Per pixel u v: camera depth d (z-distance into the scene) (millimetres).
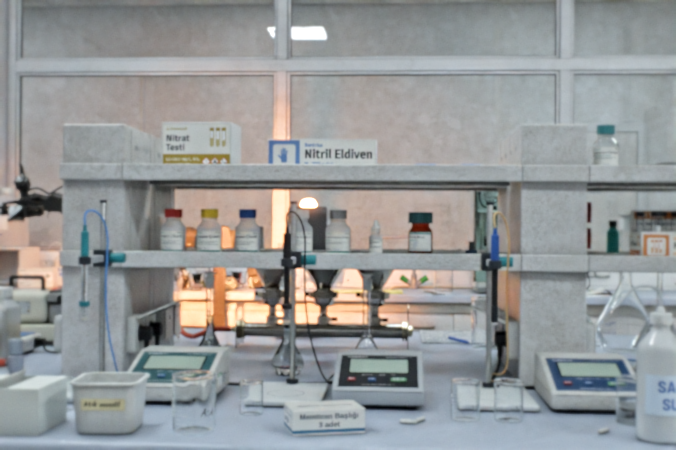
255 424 1565
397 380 1719
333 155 2027
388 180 1968
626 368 1763
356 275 5442
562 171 1943
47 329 2593
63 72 5811
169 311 2328
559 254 1962
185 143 2068
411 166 1964
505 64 5620
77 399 1469
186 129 2068
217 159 2059
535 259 1946
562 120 5597
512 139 2124
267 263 1983
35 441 1434
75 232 2032
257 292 2655
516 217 2041
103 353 1922
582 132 1960
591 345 1977
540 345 1965
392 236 5276
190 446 1415
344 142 2026
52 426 1527
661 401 1437
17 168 5829
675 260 1927
